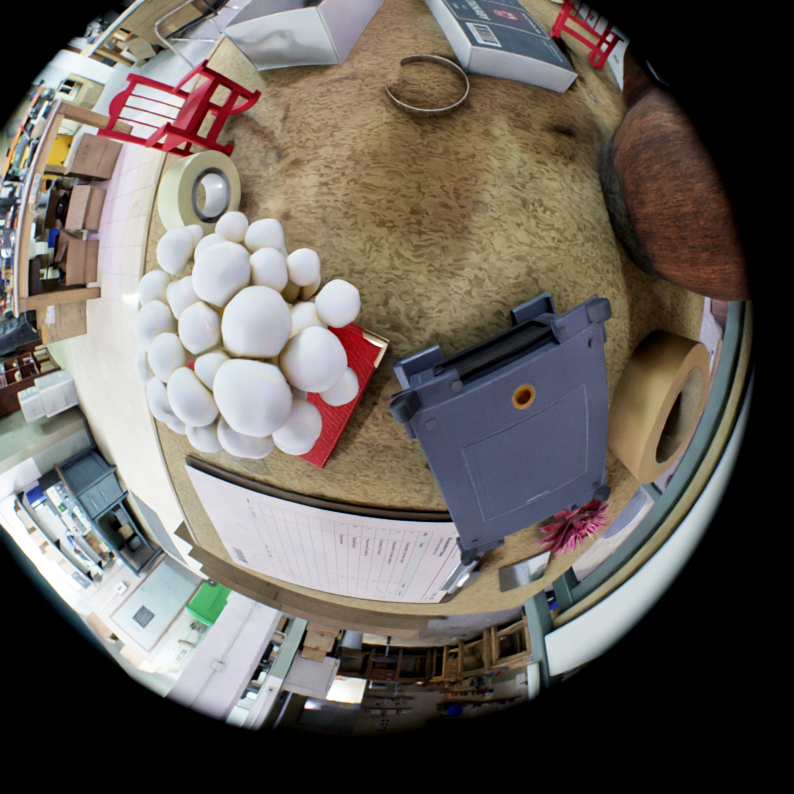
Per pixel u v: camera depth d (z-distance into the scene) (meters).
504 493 0.087
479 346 0.112
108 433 1.781
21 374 1.400
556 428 0.077
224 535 0.223
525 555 0.152
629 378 0.098
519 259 0.116
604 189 0.084
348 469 0.163
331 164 0.126
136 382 1.376
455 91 0.098
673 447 0.060
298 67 0.111
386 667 1.596
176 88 0.080
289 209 0.136
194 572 2.365
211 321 0.064
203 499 0.208
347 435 0.157
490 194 0.112
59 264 1.048
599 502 0.110
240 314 0.058
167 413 0.068
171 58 0.813
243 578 0.433
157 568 2.047
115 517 1.982
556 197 0.101
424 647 1.852
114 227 1.187
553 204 0.103
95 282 1.345
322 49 0.090
